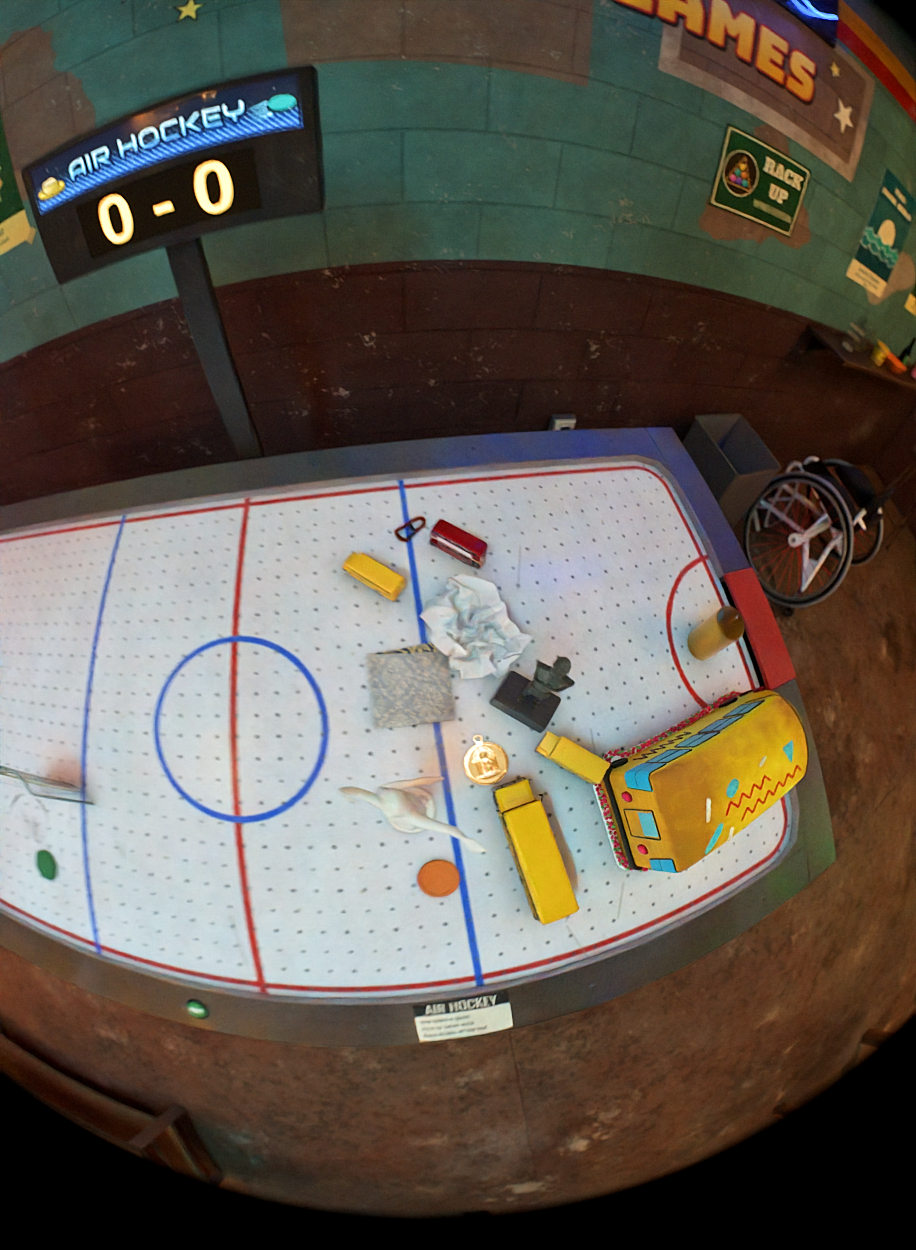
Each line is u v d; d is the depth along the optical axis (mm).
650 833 424
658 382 1468
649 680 667
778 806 494
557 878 433
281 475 892
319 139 418
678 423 1672
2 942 218
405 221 919
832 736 1166
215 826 512
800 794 481
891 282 918
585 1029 634
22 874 357
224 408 795
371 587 758
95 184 350
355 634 719
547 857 452
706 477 1488
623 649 703
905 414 1737
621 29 443
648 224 938
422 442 951
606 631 724
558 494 903
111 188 367
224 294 990
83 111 423
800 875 381
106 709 600
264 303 1044
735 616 613
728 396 1553
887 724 1121
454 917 451
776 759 400
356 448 938
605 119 680
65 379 1035
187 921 403
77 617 699
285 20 414
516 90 630
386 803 346
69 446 1256
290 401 1346
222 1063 473
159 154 355
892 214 636
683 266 1050
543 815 490
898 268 842
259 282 988
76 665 640
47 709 576
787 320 1199
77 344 957
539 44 516
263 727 618
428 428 1544
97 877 410
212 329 648
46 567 761
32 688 594
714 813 373
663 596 762
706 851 356
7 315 769
